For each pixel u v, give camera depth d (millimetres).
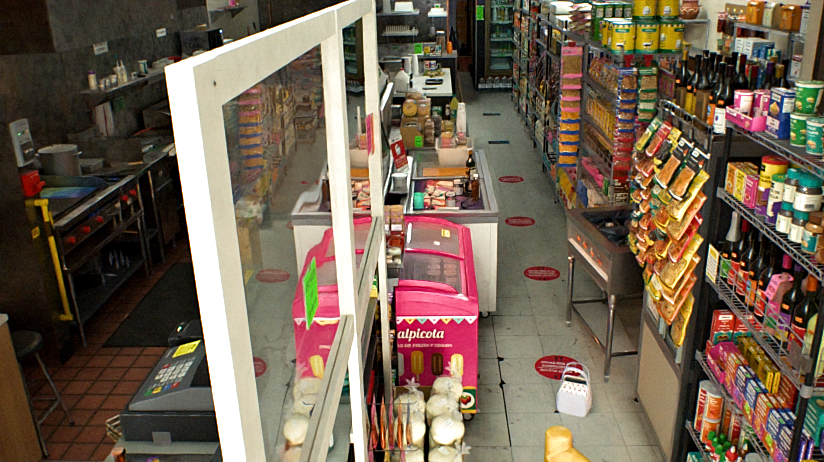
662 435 3613
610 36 4878
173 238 6645
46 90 5757
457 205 4986
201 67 808
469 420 3990
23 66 5431
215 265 863
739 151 2907
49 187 5417
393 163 5620
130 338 4992
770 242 3051
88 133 6136
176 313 5346
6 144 4140
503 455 3712
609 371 4300
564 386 3990
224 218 888
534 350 4718
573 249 4662
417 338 3742
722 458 2912
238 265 947
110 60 6898
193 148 811
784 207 2350
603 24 5041
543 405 4125
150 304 5503
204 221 843
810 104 2253
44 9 4001
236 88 967
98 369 4623
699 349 3141
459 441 2977
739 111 2681
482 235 4835
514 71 12870
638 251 4009
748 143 2894
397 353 3717
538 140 9509
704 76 3126
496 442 3815
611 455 3684
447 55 9673
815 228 2170
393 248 3521
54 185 5415
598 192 5409
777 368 2772
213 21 9979
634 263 4037
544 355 4654
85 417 4117
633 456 3671
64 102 6038
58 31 4110
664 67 9287
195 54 8551
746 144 2895
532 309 5279
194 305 5468
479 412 4078
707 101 3043
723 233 3043
